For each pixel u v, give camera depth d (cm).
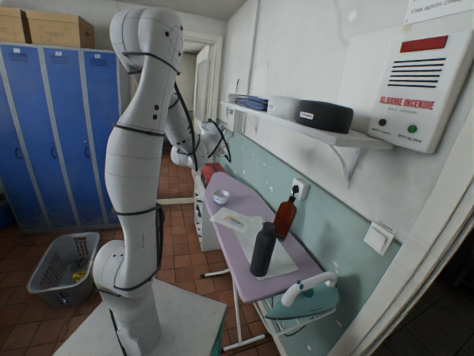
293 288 55.4
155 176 31.3
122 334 37.7
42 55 126.3
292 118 67.5
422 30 41.9
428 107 38.4
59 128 149.3
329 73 73.9
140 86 26.2
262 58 128.3
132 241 29.4
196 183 214.2
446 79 34.8
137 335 37.2
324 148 79.7
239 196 129.3
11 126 135.4
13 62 121.3
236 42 176.1
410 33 44.6
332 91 73.3
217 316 53.3
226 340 116.4
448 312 139.2
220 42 206.0
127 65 30.2
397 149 50.8
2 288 119.6
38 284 111.6
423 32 41.8
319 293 59.6
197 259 181.7
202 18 191.2
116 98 157.1
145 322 37.2
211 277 164.1
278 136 114.6
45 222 173.4
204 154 53.2
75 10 152.3
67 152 158.5
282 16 101.9
